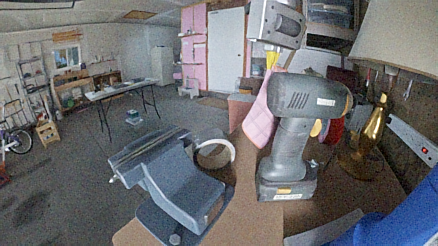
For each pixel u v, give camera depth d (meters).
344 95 0.150
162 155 0.189
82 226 0.648
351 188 0.232
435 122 0.123
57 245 0.426
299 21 0.216
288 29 0.204
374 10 0.139
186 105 3.270
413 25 0.081
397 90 0.287
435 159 0.108
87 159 1.390
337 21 0.750
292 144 0.201
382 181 0.216
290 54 0.949
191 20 3.270
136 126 2.287
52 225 0.531
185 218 0.161
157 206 0.217
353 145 0.388
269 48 0.245
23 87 1.493
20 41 1.246
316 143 0.419
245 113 1.778
